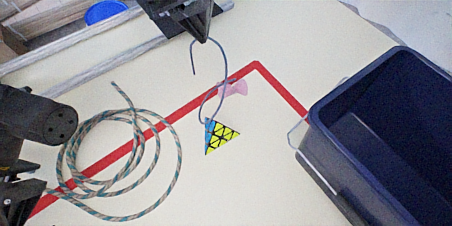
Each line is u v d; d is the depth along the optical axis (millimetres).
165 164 489
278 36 672
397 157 508
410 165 496
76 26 1814
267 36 670
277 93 580
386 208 308
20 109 290
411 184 482
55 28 1729
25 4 1585
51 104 301
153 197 458
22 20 1559
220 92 551
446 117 397
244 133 528
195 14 391
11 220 338
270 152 509
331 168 379
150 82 584
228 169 489
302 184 479
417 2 599
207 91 577
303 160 465
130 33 660
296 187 476
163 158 495
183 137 519
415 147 468
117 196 457
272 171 489
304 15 716
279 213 452
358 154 509
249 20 699
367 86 463
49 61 605
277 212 452
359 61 637
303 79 603
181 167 488
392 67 429
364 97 507
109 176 475
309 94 582
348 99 433
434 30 596
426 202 466
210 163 493
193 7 334
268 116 550
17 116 285
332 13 724
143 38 652
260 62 625
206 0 367
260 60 628
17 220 343
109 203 451
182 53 631
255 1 740
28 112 287
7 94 303
